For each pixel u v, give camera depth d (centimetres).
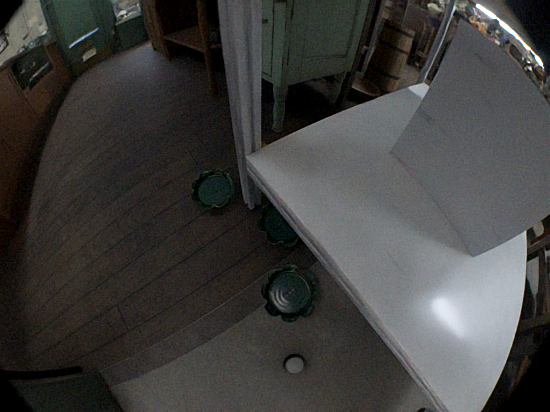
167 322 36.7
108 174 58.5
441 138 21.2
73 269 39.5
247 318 38.6
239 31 14.1
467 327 15.1
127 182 56.5
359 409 24.3
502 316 12.7
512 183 10.7
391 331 17.9
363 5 33.9
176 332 35.7
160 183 56.3
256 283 42.7
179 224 49.6
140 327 35.0
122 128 72.5
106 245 45.1
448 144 20.4
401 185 29.4
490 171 14.4
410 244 23.9
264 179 29.5
